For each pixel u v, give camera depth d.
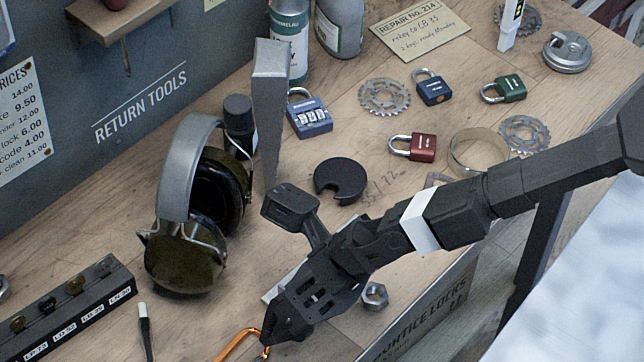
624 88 1.459
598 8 1.882
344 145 1.339
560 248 2.368
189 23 1.243
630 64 1.488
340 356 1.164
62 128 1.168
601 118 1.425
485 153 1.360
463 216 0.935
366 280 1.047
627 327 1.212
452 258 1.258
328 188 1.296
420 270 1.243
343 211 1.279
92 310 1.132
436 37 1.467
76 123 1.183
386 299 1.197
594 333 1.201
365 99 1.383
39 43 1.060
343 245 1.005
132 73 1.211
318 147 1.332
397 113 1.381
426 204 0.973
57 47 1.085
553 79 1.452
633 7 2.040
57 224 1.219
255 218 1.257
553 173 0.929
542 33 1.503
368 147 1.342
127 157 1.287
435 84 1.394
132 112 1.254
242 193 1.188
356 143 1.343
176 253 1.109
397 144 1.351
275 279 1.211
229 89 1.370
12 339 1.088
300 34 1.309
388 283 1.227
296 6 1.274
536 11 1.521
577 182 0.925
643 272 1.260
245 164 1.302
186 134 1.062
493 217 0.961
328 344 1.171
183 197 1.050
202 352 1.146
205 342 1.154
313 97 1.353
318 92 1.386
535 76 1.452
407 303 1.214
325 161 1.290
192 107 1.345
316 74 1.404
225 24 1.305
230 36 1.329
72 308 1.117
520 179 0.941
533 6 1.534
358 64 1.424
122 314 1.161
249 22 1.345
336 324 1.187
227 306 1.183
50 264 1.187
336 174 1.281
